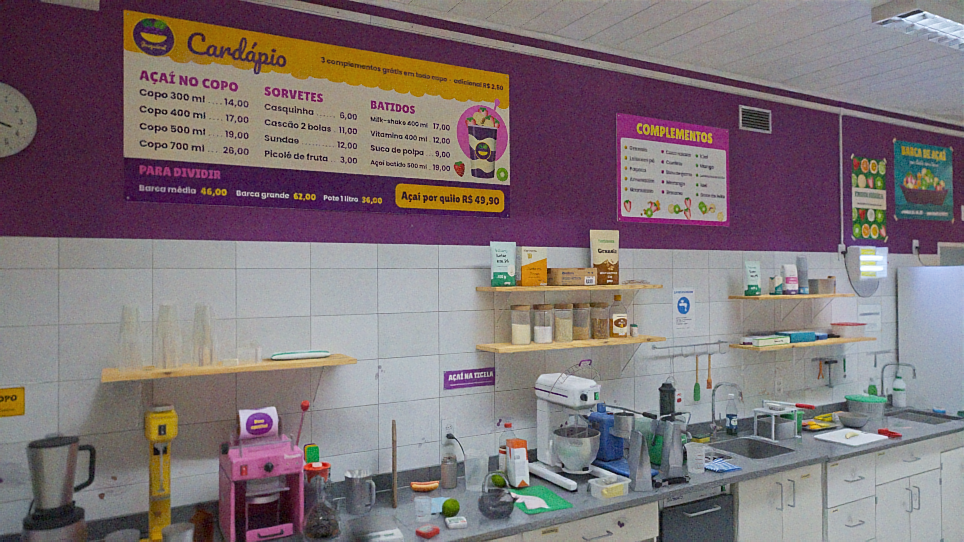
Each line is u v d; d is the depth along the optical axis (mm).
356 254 2895
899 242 4984
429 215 3073
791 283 4131
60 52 2368
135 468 2464
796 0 2995
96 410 2405
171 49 2541
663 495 2877
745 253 4133
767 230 4244
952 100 4751
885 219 4896
